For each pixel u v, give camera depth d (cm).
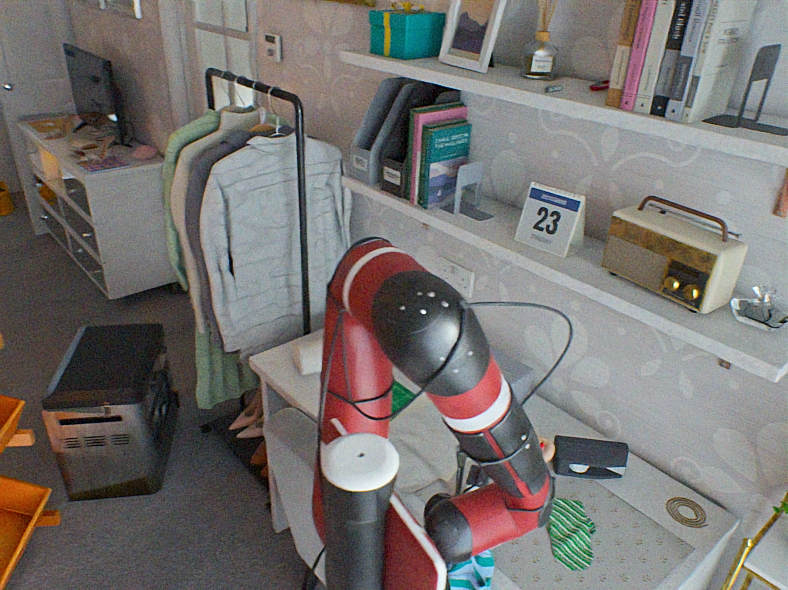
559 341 163.4
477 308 183.8
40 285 369.8
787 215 113.2
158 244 343.1
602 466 142.2
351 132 205.2
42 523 217.7
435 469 145.6
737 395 130.6
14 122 394.2
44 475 239.3
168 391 257.5
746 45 110.2
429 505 104.6
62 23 393.8
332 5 193.5
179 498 231.7
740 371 128.5
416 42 151.5
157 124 333.1
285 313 210.4
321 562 168.3
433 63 148.4
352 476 63.4
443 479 143.2
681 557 126.8
